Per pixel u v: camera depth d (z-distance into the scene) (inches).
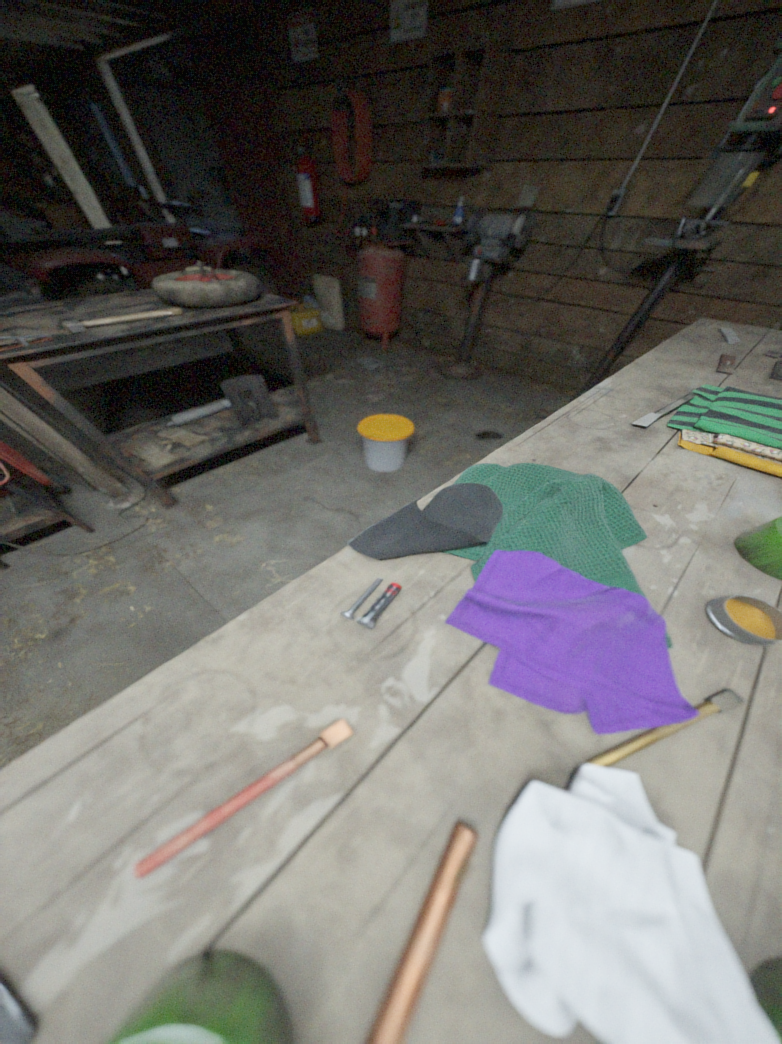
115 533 55.37
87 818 7.89
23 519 50.51
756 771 8.73
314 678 10.19
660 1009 5.30
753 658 10.84
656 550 14.00
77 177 191.48
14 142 184.21
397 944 6.66
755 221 56.37
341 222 103.28
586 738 9.19
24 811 7.96
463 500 15.12
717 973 6.01
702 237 52.93
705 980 5.80
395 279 95.79
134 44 104.45
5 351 33.10
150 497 61.72
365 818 7.97
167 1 83.04
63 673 39.70
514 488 16.15
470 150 67.36
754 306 63.16
